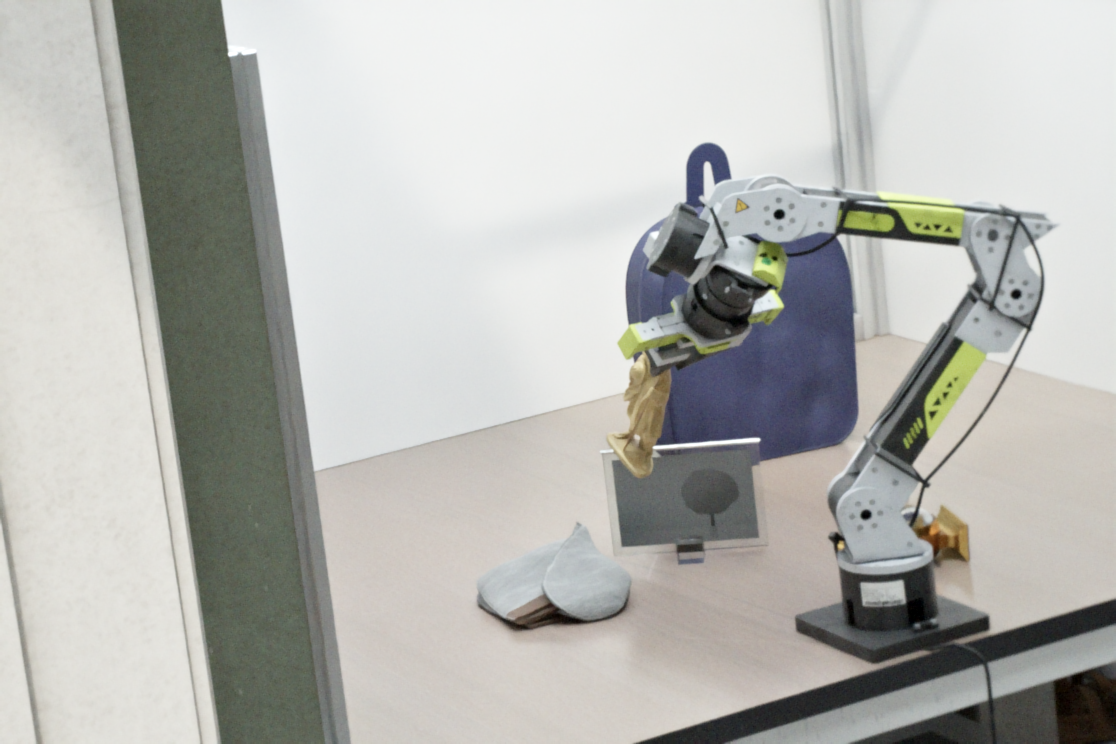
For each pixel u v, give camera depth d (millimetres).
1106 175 3895
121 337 1303
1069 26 3897
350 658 3372
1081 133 3921
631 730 3069
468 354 4159
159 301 1772
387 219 4074
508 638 3371
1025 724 4682
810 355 3866
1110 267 3928
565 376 4229
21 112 1269
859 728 3163
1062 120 3949
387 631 3442
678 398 3832
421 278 4110
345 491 3985
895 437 3168
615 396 4261
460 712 3174
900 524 3188
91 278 1293
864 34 4293
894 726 3181
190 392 1790
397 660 3348
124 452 1313
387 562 3680
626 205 4225
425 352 4130
